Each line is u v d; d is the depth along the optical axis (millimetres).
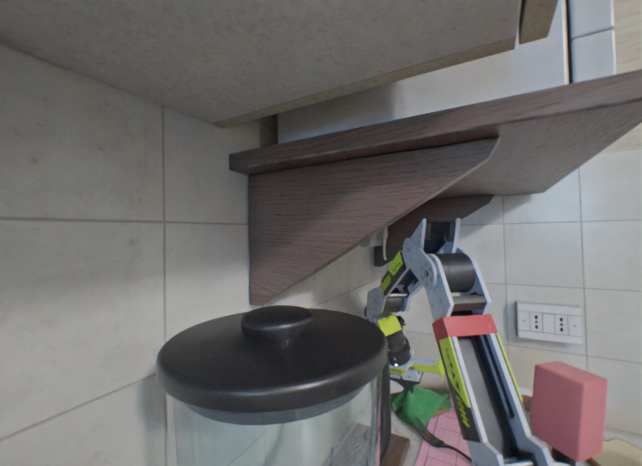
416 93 330
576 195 682
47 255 227
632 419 634
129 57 225
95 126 257
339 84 273
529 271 724
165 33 200
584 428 483
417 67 248
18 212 213
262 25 194
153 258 298
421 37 210
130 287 278
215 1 174
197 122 348
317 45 216
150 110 300
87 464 245
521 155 338
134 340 280
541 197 714
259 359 161
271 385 136
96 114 258
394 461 552
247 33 202
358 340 187
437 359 645
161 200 307
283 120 418
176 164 323
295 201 372
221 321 236
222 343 185
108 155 265
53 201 231
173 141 320
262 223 398
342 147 305
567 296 688
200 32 200
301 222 368
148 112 298
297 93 289
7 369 206
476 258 780
